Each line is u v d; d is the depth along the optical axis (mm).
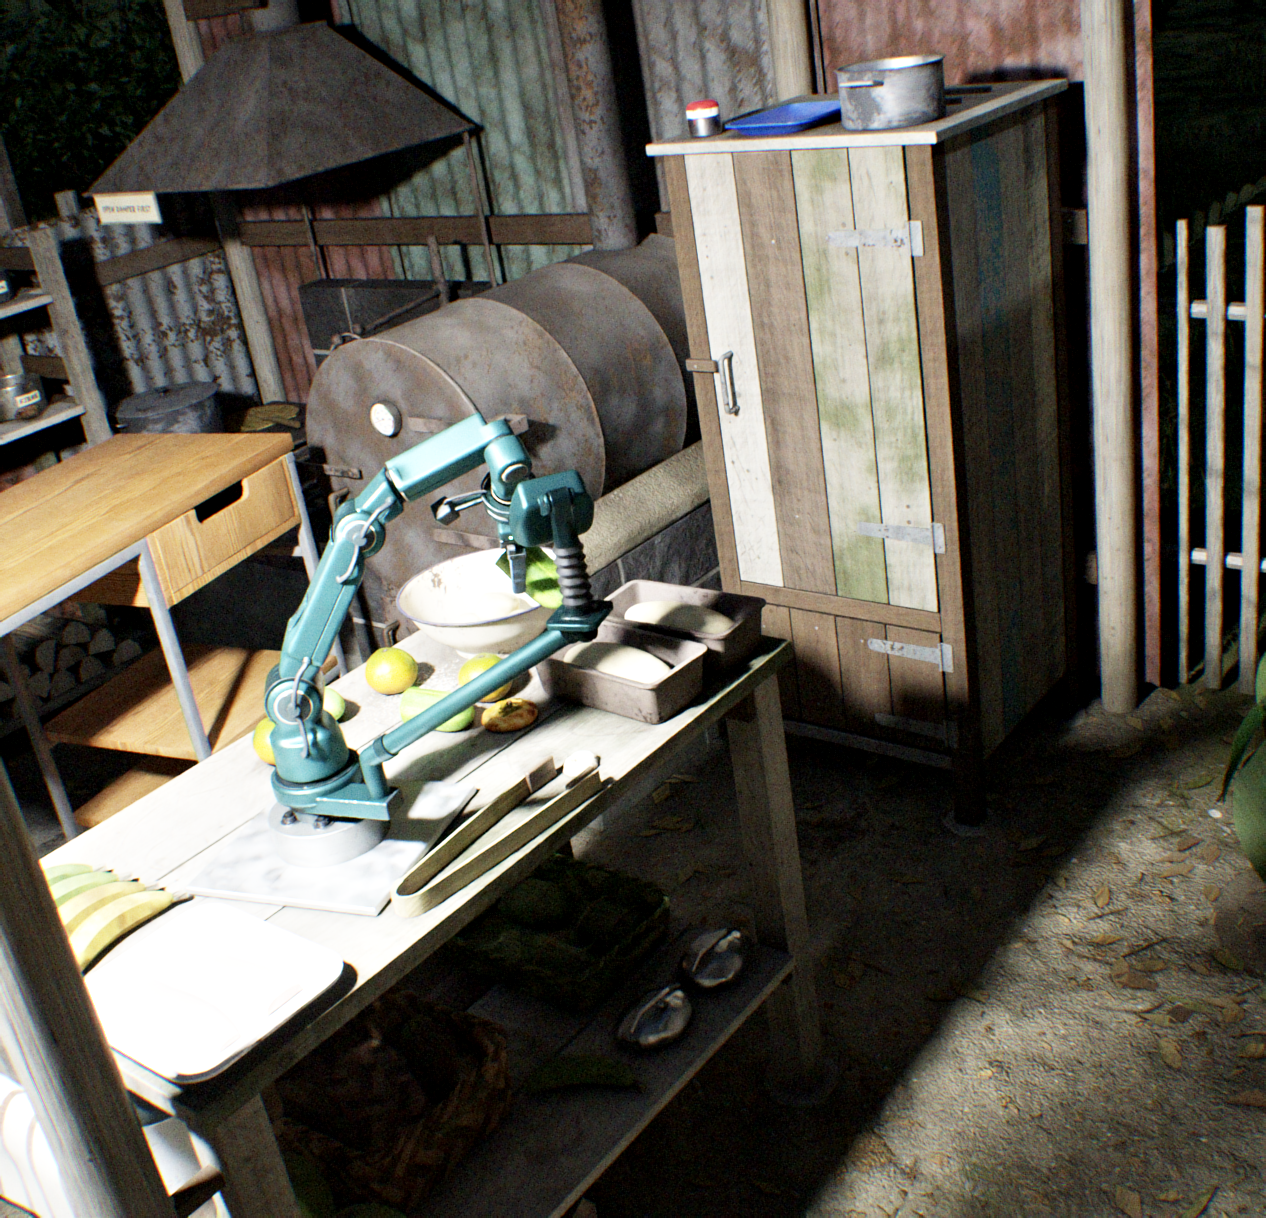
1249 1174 2228
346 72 3824
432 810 1914
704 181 2897
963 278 2758
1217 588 3389
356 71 3846
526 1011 2355
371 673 2234
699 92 3595
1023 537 3141
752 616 2179
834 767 3477
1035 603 3243
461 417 3024
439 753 2073
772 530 3160
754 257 2901
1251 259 3039
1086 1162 2302
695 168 2897
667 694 2044
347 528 1712
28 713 3141
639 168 3789
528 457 1699
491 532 3120
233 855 1884
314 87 3733
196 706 2922
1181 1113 2361
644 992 2285
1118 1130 2351
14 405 4053
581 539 3213
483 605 2335
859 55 3306
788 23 3286
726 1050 2662
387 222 4355
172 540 2836
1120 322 3116
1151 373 3196
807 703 3304
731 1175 2392
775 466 3084
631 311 3403
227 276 4893
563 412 3166
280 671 1773
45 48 17120
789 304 2897
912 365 2786
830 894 3036
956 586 2935
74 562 2624
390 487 1707
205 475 2953
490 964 2414
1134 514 3312
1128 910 2844
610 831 3373
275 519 3102
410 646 2412
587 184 3574
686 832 3323
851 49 3308
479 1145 2101
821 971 2821
